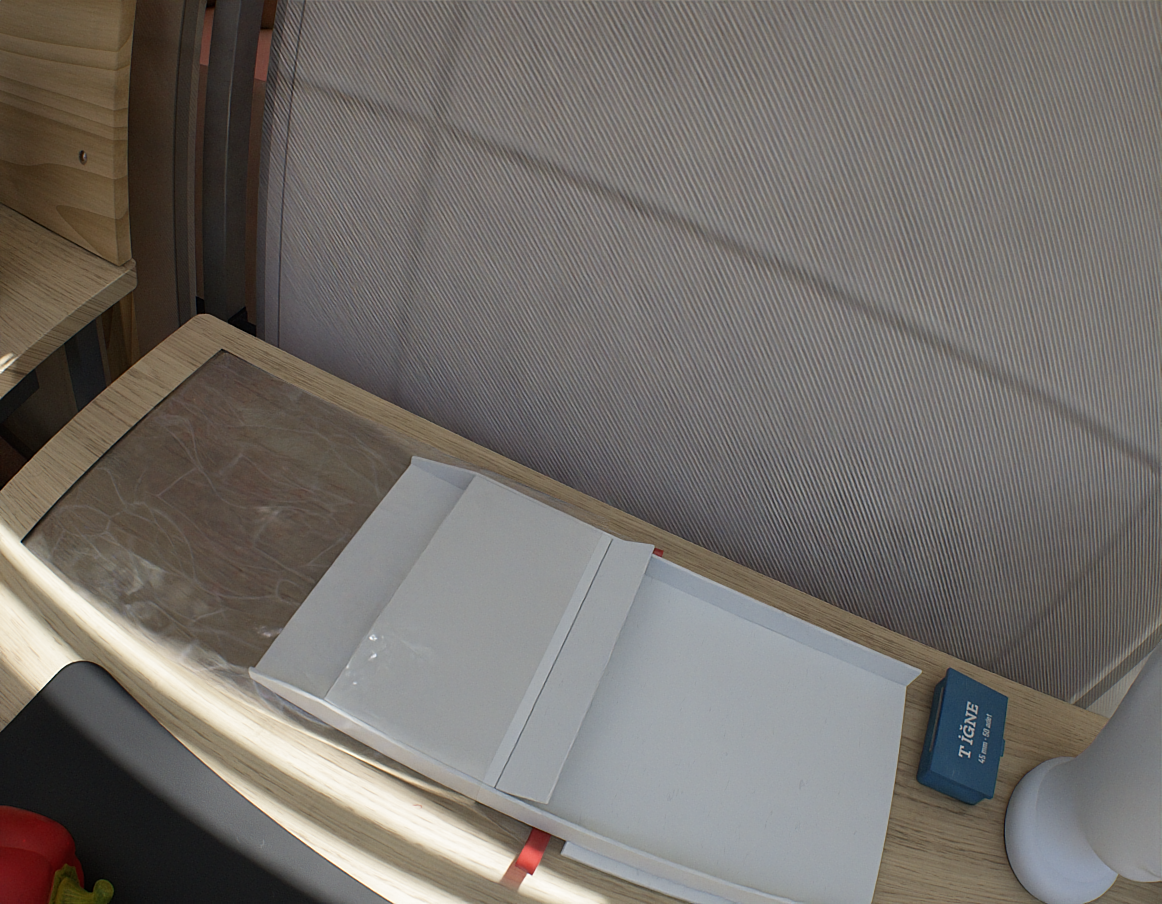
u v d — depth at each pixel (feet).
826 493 1.957
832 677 1.676
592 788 1.353
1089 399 1.542
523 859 1.174
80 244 1.935
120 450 1.617
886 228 1.511
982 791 1.458
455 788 1.281
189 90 1.896
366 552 1.605
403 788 1.279
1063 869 1.291
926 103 1.328
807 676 1.663
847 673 1.694
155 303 2.475
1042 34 1.140
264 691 1.333
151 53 1.848
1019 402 1.617
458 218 1.859
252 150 3.523
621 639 1.619
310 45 1.682
